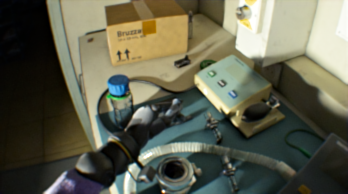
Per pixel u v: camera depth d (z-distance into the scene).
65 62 1.079
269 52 0.653
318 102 0.620
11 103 1.715
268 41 0.628
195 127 0.617
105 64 0.837
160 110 0.443
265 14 0.602
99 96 0.687
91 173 0.303
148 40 0.841
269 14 0.588
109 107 0.652
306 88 0.652
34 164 1.254
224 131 0.611
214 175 0.495
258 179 0.488
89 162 0.312
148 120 0.418
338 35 0.620
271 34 0.620
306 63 0.716
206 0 1.253
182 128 0.611
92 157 0.321
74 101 1.213
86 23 1.060
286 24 0.632
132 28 0.790
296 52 0.725
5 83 1.936
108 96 0.535
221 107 0.651
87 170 0.303
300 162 0.527
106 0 1.060
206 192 0.455
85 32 1.080
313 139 0.592
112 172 0.325
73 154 1.422
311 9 0.659
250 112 0.594
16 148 1.316
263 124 0.595
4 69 2.146
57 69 2.266
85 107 1.277
